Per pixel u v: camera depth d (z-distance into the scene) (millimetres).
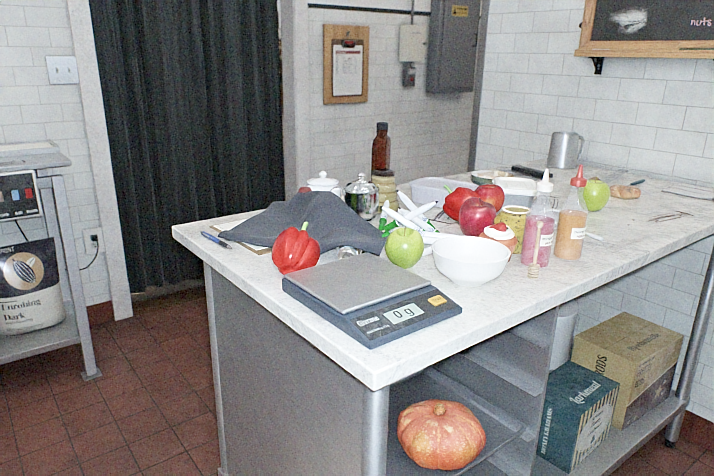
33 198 1863
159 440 1852
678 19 1657
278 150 3254
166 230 2919
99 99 2342
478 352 1283
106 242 2528
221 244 1115
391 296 825
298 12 2806
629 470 1747
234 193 3133
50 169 2313
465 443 1038
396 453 1132
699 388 1827
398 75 3354
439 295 847
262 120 3097
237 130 3025
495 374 1212
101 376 2208
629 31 1778
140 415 1977
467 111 3835
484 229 1052
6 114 2162
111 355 2360
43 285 2145
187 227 1235
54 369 2252
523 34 2100
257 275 978
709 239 1713
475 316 837
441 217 1335
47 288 2158
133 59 2593
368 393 790
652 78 1756
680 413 1796
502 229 1034
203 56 2855
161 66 2695
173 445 1830
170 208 2900
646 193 1591
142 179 2792
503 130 2262
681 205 1469
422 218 1190
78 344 2443
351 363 726
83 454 1784
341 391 869
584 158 1998
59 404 2032
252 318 1104
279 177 3310
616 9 1798
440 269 937
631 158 1860
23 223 2306
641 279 1914
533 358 1154
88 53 2268
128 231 2797
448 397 1318
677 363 1870
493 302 885
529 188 1422
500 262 900
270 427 1140
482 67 2283
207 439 1860
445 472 1083
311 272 903
